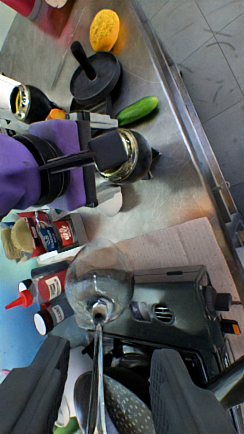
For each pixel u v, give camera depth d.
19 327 0.748
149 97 0.323
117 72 0.361
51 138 0.175
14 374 0.058
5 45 0.662
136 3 0.640
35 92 0.422
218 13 0.920
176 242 0.344
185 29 1.027
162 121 0.340
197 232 0.319
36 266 2.411
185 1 1.006
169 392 0.058
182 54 1.053
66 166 0.149
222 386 0.154
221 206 0.614
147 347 0.313
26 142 0.162
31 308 0.819
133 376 0.265
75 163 0.145
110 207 0.375
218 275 0.306
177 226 0.340
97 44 0.378
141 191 0.383
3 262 3.110
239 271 0.293
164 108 0.335
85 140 0.200
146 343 0.305
